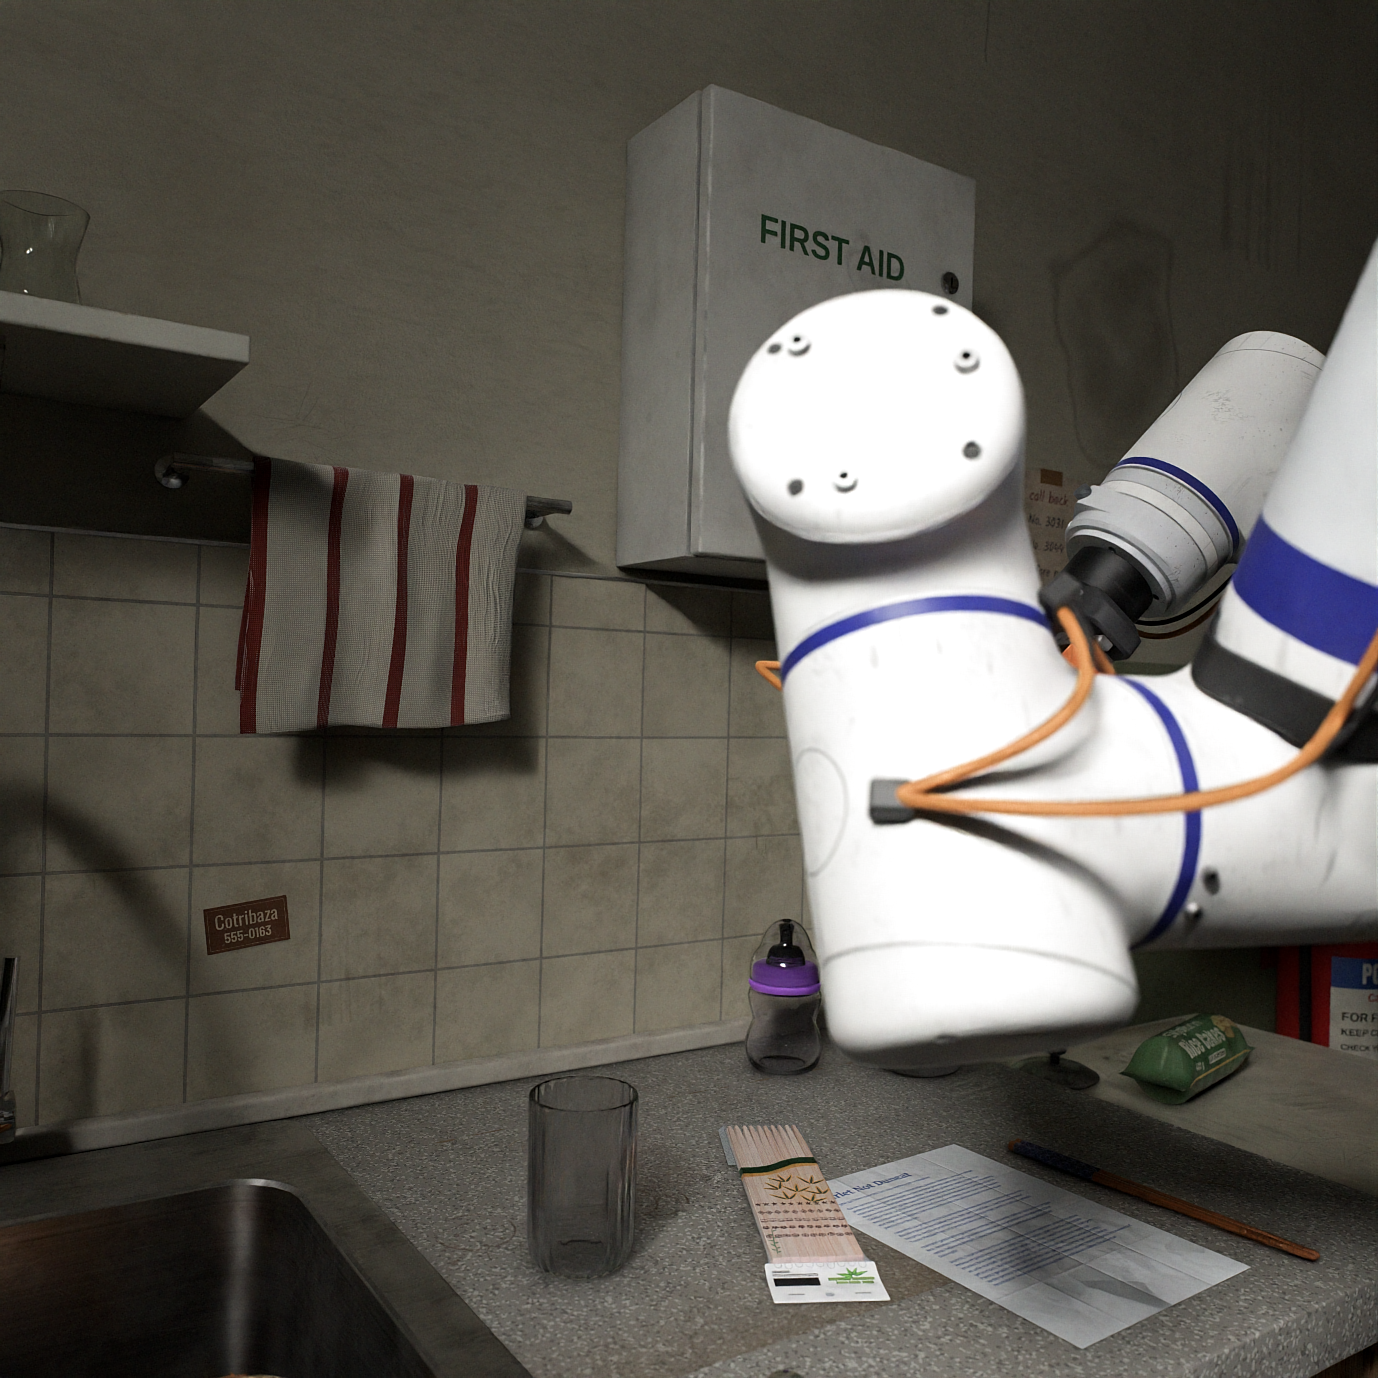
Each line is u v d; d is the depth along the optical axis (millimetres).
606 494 1128
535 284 1085
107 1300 777
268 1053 957
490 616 988
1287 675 400
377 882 1004
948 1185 850
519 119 1073
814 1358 623
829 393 401
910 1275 716
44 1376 756
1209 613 895
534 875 1083
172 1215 801
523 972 1079
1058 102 1466
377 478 938
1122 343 1540
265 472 883
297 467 900
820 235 1082
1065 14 1470
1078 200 1489
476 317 1054
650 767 1149
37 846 865
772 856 1231
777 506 396
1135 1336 654
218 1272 814
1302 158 1759
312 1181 822
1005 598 406
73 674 876
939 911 361
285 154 962
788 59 1238
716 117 1019
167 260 915
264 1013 955
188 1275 804
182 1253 803
